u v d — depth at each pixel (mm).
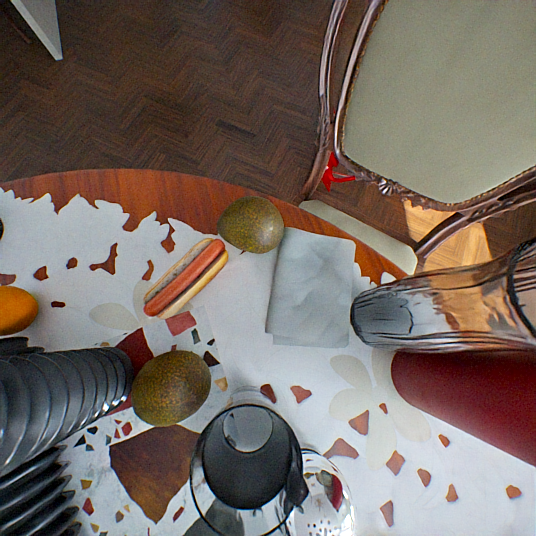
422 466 268
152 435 274
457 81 387
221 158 1302
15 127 1348
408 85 421
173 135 1341
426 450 273
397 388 282
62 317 310
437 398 216
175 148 1317
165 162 1292
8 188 361
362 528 253
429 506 259
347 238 343
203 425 277
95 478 263
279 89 1436
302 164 1295
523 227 1203
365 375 293
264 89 1436
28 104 1393
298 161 1300
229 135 1343
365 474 266
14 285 320
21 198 356
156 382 220
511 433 153
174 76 1459
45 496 215
